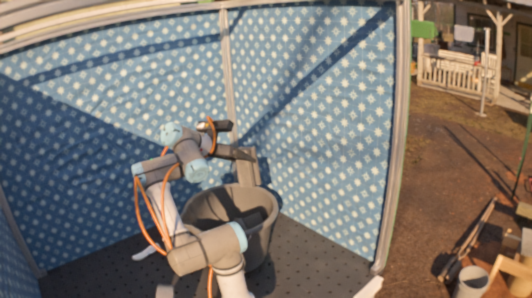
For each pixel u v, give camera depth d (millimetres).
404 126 917
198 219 1258
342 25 980
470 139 4397
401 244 2510
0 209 898
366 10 893
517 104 6151
